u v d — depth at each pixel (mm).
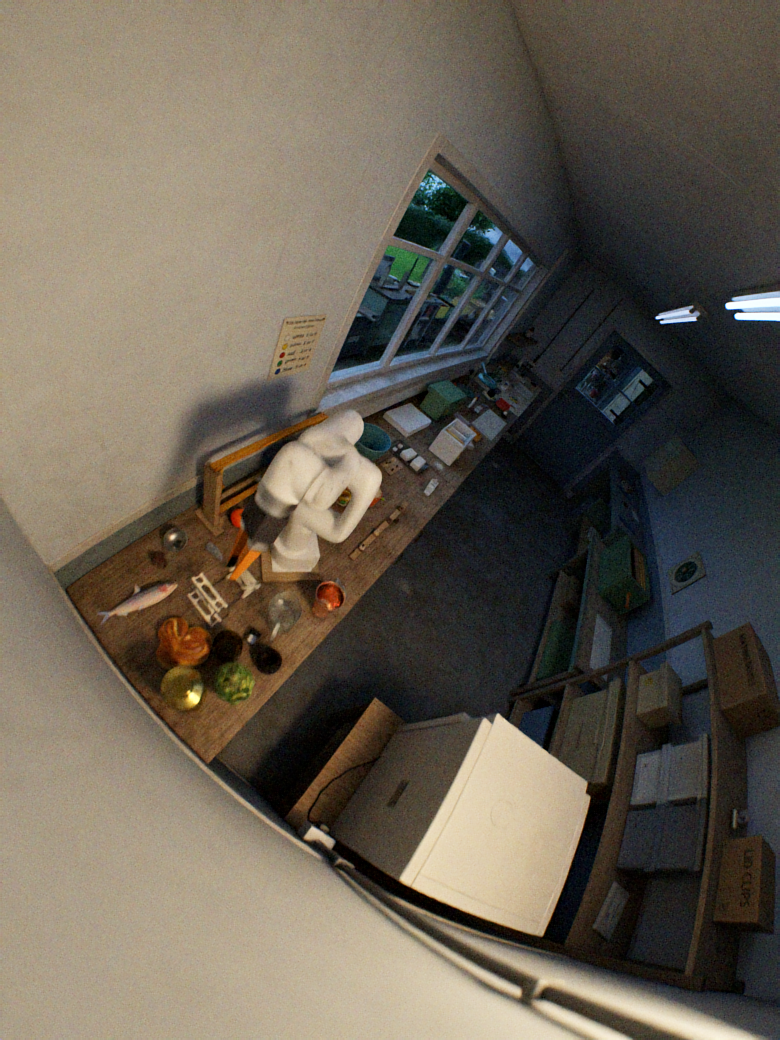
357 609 2081
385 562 1258
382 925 240
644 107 317
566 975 238
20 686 114
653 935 500
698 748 851
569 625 2653
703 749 819
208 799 328
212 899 100
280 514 547
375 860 575
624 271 2097
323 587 981
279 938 99
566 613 2723
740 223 450
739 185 327
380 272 3742
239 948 70
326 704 1663
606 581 2224
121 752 202
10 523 377
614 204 1034
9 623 155
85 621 699
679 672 1486
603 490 4090
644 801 881
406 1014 66
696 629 1173
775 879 337
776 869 359
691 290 1262
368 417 1748
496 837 592
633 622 2182
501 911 473
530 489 4031
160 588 804
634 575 2154
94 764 135
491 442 2245
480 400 2620
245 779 1269
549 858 591
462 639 2300
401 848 559
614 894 648
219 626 863
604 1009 72
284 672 876
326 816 891
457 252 5957
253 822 420
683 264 1057
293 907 161
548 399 3934
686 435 3166
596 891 661
